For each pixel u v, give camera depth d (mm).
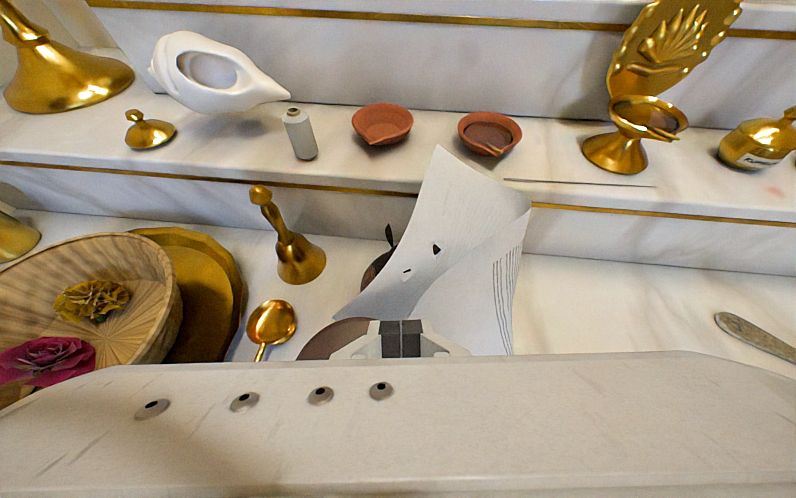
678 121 242
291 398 64
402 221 312
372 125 301
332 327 209
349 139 295
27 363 231
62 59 320
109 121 311
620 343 280
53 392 68
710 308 303
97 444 53
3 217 316
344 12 256
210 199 315
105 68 345
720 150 276
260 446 51
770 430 52
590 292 313
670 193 252
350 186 273
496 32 258
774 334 287
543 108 312
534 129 310
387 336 113
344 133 302
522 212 238
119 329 275
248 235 356
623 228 284
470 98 311
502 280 209
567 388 65
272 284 315
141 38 294
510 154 283
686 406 58
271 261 333
